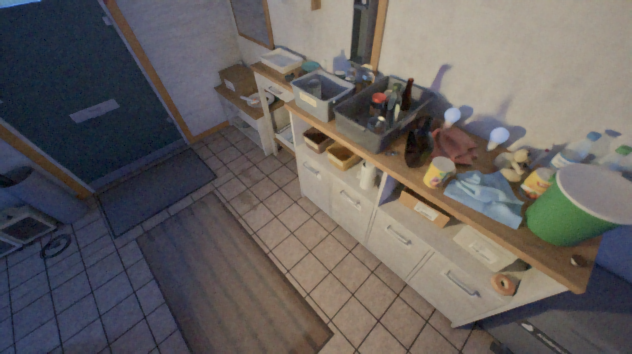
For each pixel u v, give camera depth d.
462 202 0.855
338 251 1.686
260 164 2.255
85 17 1.503
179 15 1.824
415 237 1.138
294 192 2.031
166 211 1.942
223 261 1.656
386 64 1.228
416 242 1.154
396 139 1.086
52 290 1.568
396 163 0.990
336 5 1.248
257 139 2.369
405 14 1.027
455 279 1.091
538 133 0.919
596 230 0.639
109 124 1.899
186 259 1.673
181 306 1.480
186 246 1.735
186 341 1.361
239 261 1.653
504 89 0.919
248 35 1.981
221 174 2.186
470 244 1.036
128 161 2.144
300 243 1.732
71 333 1.407
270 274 1.591
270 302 1.478
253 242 1.741
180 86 2.105
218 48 2.151
